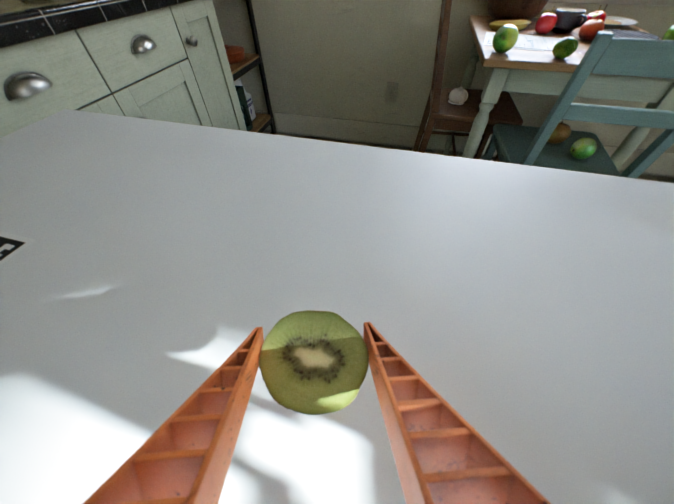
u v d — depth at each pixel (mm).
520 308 256
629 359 225
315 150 448
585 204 355
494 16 1235
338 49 1678
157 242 313
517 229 325
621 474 177
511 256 298
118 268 288
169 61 967
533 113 1683
